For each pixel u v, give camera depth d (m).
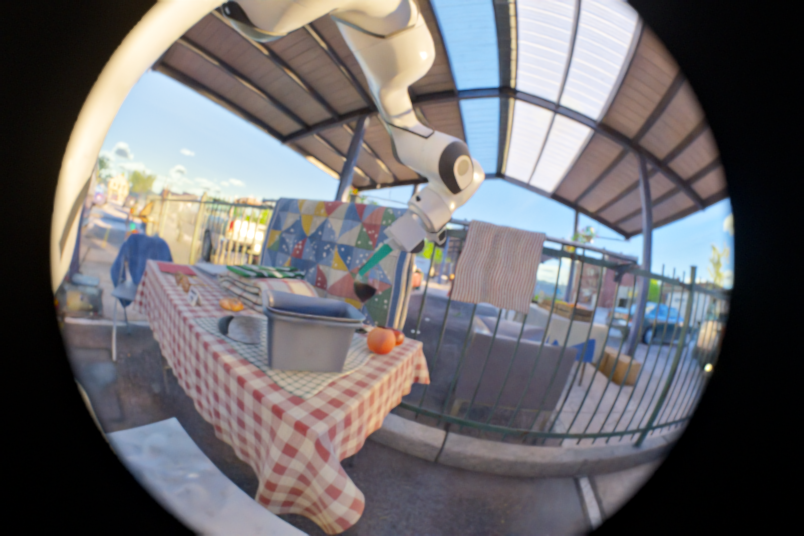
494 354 1.161
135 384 0.548
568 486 0.504
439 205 0.457
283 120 5.851
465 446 0.907
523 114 4.981
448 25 2.857
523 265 0.816
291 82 4.345
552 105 3.891
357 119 5.745
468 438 0.980
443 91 4.853
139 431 0.117
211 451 0.531
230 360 0.361
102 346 0.521
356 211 1.083
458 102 5.012
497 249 0.866
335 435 0.304
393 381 0.551
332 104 5.419
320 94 4.958
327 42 3.283
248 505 0.129
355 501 0.217
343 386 0.417
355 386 0.428
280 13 0.123
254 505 0.135
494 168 8.842
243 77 3.694
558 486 0.536
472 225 0.906
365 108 5.650
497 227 0.868
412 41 0.208
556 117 4.327
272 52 3.220
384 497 0.614
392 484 0.706
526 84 3.872
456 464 0.858
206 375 0.365
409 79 0.267
